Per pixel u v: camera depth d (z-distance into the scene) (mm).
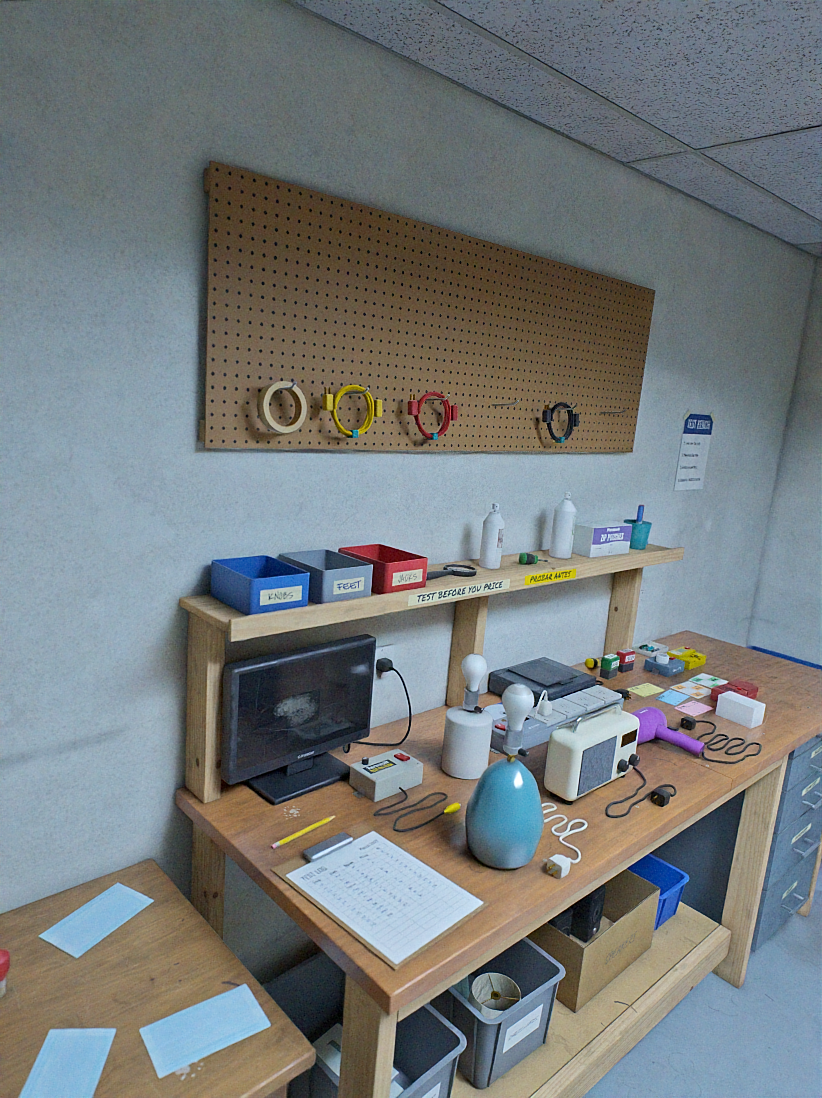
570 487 2317
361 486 1756
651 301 2353
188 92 1311
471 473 2001
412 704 2033
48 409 1264
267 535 1609
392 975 1125
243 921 1788
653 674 2504
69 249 1236
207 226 1383
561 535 2152
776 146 1932
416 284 1705
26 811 1381
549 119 1867
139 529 1414
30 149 1170
